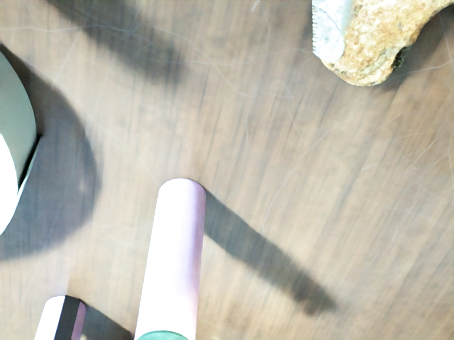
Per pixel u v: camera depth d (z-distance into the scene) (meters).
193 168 0.238
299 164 0.235
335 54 0.189
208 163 0.236
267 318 0.299
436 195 0.244
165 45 0.203
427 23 0.196
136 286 0.286
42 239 0.266
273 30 0.199
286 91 0.214
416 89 0.212
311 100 0.216
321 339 0.309
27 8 0.196
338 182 0.241
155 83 0.213
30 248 0.270
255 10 0.194
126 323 0.305
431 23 0.196
